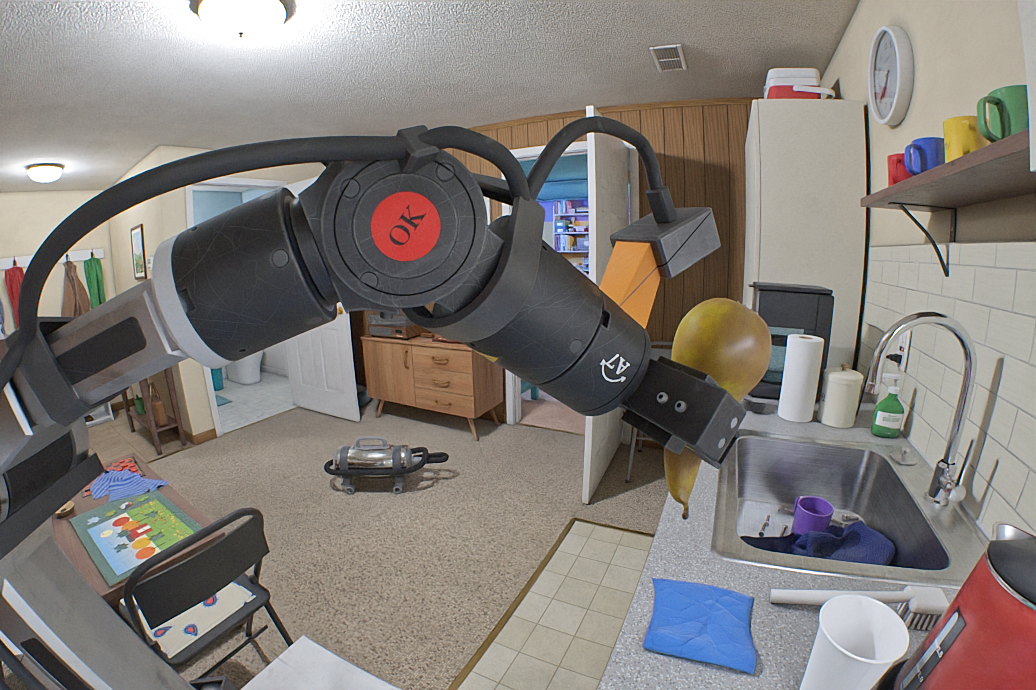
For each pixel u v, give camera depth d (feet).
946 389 2.235
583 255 24.795
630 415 0.680
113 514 4.117
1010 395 1.508
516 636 4.575
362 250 0.447
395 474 7.675
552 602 5.129
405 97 7.591
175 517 4.289
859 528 2.430
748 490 3.190
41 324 0.405
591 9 4.532
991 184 1.366
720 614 1.472
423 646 4.399
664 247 0.637
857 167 3.931
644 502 7.385
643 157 0.637
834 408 3.138
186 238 0.429
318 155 0.352
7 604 0.406
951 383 2.173
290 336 0.517
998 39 1.329
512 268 0.494
